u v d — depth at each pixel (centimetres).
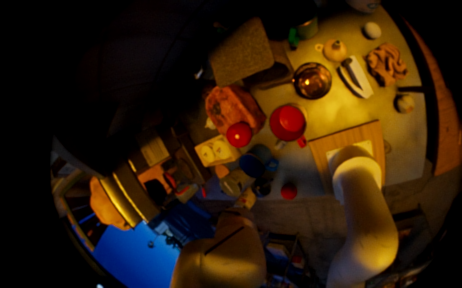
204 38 23.5
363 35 13.0
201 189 80.5
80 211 28.5
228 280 9.7
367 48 14.5
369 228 10.7
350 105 23.9
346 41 16.2
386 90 17.2
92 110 16.2
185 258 10.8
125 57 13.5
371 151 24.4
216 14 17.4
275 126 30.6
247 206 45.2
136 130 49.7
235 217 19.0
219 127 33.4
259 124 31.3
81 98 9.0
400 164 22.2
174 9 10.2
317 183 39.0
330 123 28.5
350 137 26.2
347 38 15.6
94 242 27.2
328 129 29.5
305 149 35.4
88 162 11.5
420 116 13.7
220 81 17.6
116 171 27.4
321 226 168.8
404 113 15.4
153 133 41.2
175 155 60.4
